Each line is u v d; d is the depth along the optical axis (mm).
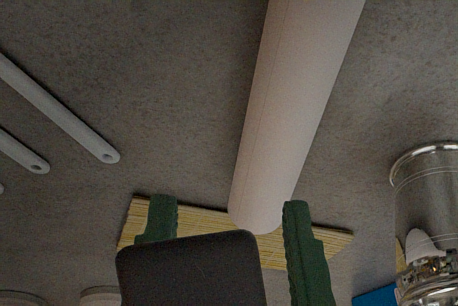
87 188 575
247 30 409
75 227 642
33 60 422
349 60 441
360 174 582
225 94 467
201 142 520
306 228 265
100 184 570
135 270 98
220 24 403
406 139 535
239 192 521
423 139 537
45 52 416
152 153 530
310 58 365
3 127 486
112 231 655
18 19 389
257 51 428
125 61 428
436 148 540
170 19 397
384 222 676
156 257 99
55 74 436
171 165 549
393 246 734
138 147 521
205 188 588
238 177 508
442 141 541
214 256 100
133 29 403
